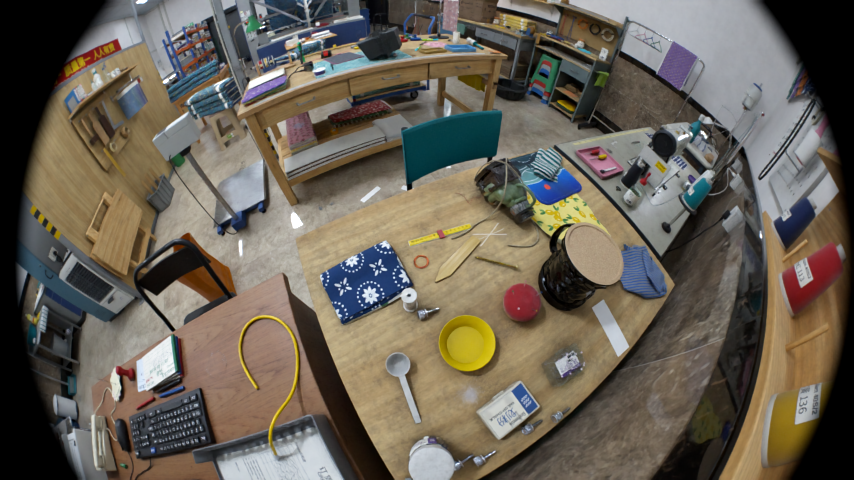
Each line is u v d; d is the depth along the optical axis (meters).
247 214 1.550
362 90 1.190
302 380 0.406
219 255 1.365
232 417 0.342
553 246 0.508
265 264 1.350
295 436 0.343
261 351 0.424
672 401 0.221
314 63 1.215
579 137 2.238
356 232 0.542
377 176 1.737
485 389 0.391
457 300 0.472
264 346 0.430
